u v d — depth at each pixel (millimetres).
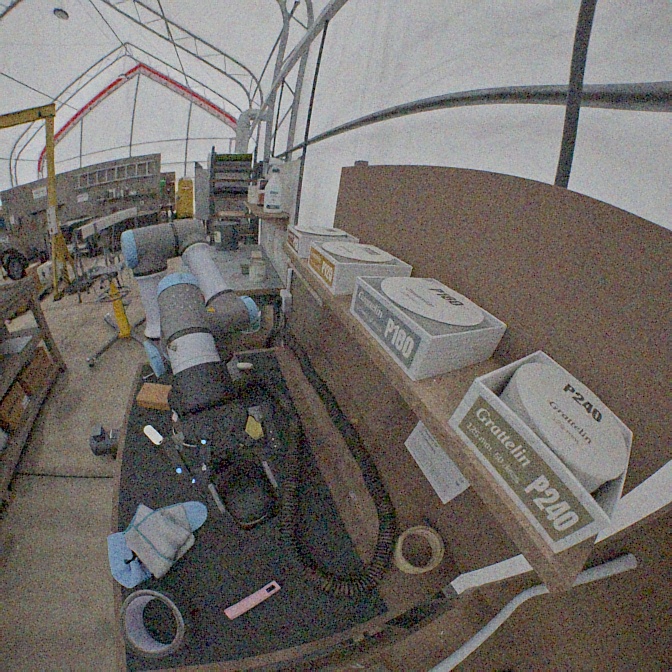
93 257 3977
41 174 4500
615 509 60
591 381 160
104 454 991
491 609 204
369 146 1041
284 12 1109
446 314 232
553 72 232
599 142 230
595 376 156
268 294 1245
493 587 220
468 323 223
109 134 5457
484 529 271
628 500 220
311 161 1778
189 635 145
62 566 399
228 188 2418
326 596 264
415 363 217
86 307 2304
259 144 4551
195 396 238
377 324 268
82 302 2385
